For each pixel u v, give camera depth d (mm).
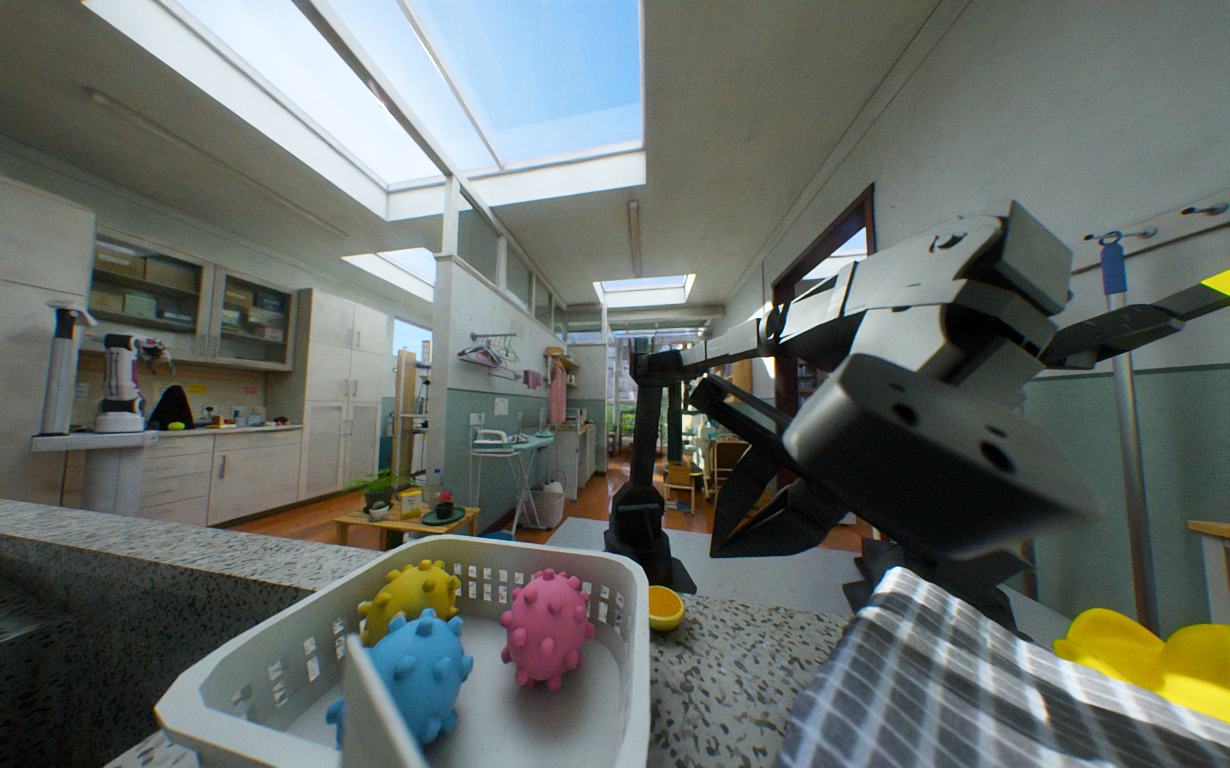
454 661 139
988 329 130
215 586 277
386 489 1618
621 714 144
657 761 133
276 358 2756
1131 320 266
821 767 84
